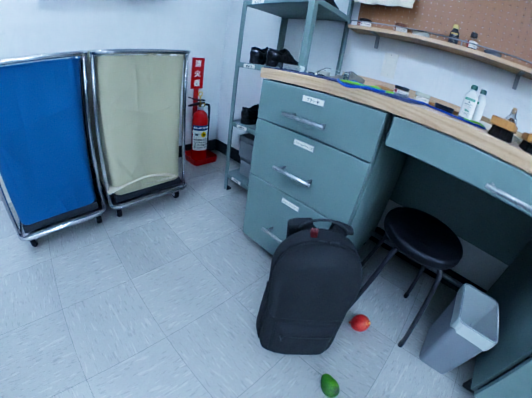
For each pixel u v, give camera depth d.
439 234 0.694
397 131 0.546
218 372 0.647
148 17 1.273
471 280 0.962
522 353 0.403
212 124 2.093
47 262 0.845
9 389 0.388
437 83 0.890
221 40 1.742
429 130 0.488
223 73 1.893
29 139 0.691
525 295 0.547
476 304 0.686
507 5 0.543
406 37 0.841
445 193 0.963
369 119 0.591
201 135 1.834
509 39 0.590
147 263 0.992
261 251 1.180
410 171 1.067
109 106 0.891
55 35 0.938
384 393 0.606
